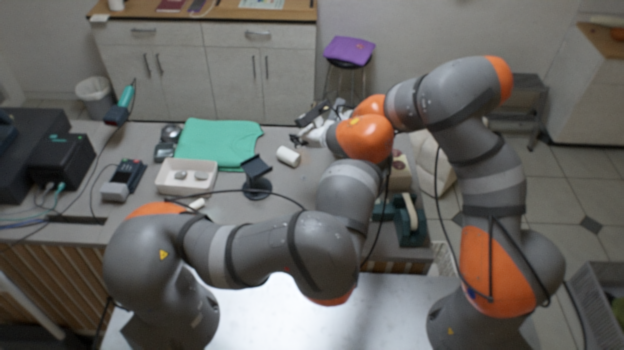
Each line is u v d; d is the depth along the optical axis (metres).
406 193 1.344
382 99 1.193
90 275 1.450
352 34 2.818
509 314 0.841
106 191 1.363
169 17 2.420
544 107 3.006
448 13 2.674
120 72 2.732
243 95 2.823
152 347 1.028
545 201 2.610
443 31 2.767
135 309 0.894
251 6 2.481
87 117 3.183
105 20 2.398
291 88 2.762
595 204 2.593
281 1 2.531
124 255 0.846
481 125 0.825
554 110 2.876
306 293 0.775
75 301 1.635
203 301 1.113
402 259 1.271
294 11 2.471
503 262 0.823
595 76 2.468
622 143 2.841
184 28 2.481
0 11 2.804
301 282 0.755
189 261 0.860
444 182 2.463
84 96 2.913
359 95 3.183
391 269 1.326
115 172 1.445
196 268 0.827
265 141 1.629
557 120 2.835
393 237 1.314
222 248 0.807
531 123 2.826
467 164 0.845
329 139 1.123
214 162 1.469
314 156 1.571
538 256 0.838
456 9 2.652
